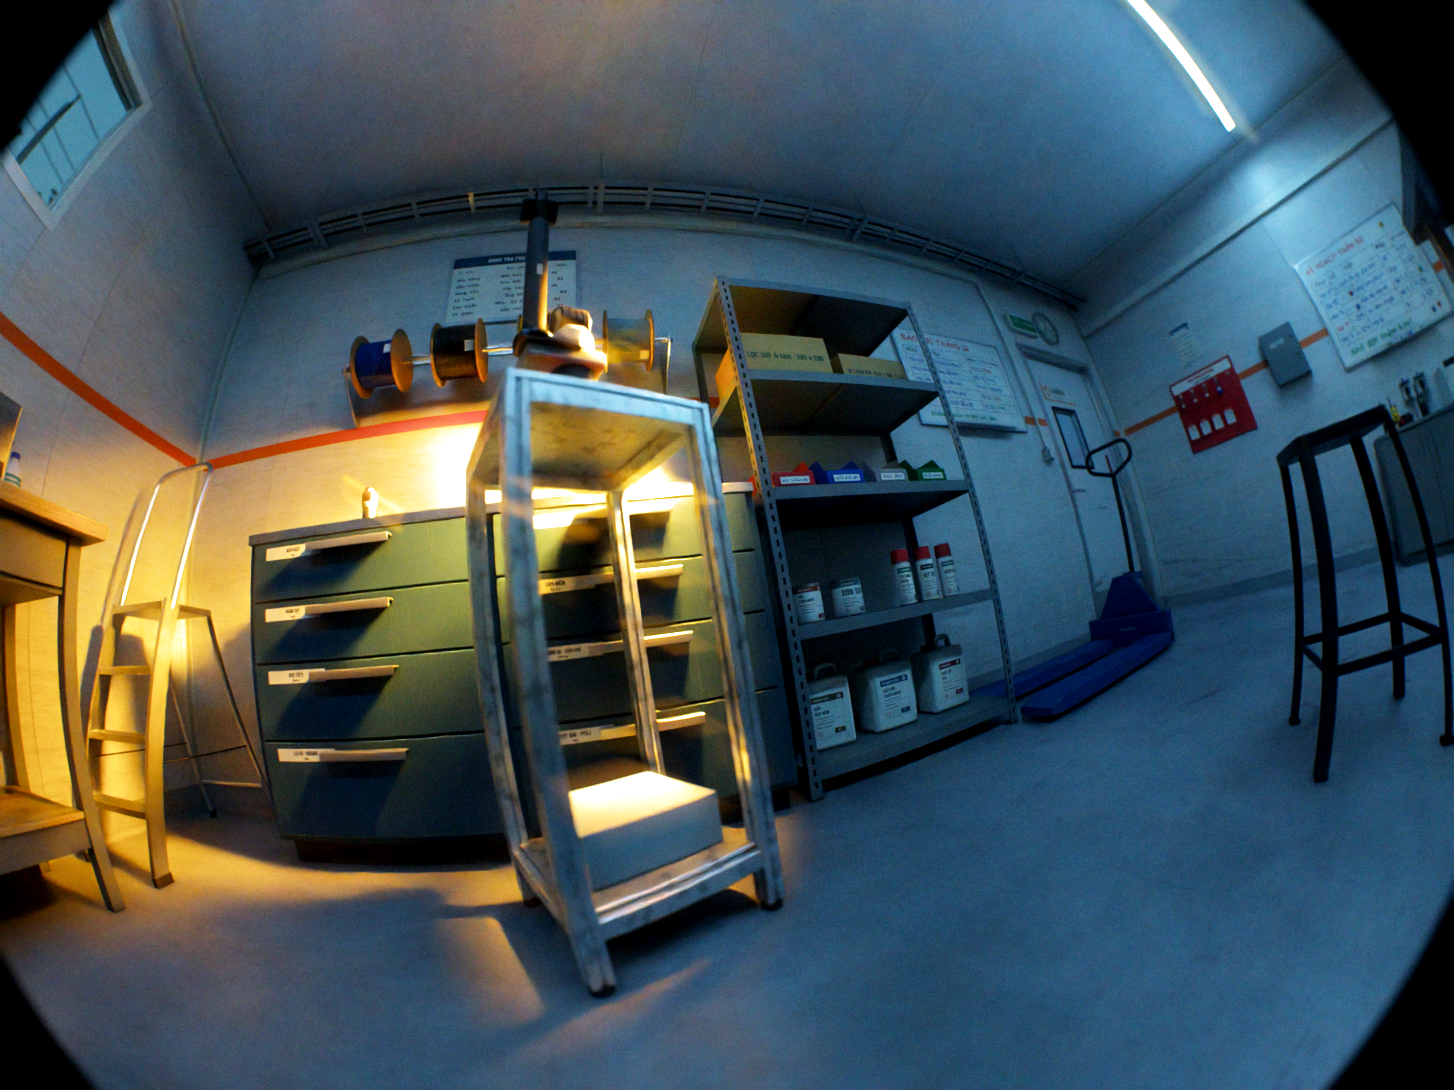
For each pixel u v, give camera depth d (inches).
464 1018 15.89
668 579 47.65
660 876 25.27
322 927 21.74
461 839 37.54
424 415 63.33
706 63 54.66
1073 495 96.81
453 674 40.43
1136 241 86.64
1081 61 40.02
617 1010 18.02
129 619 32.31
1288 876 8.05
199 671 44.97
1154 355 94.55
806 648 70.71
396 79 41.31
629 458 41.07
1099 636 81.67
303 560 38.12
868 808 43.01
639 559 47.34
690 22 45.59
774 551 53.23
